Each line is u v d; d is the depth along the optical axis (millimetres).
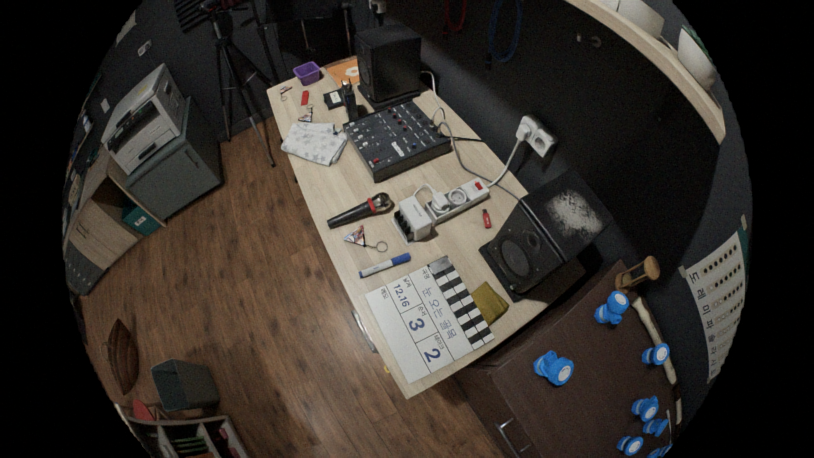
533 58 573
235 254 1477
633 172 467
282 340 1268
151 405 805
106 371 862
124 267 1375
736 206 198
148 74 1025
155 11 660
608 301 466
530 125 669
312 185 808
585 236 450
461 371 813
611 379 440
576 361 471
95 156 938
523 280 573
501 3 517
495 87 764
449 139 895
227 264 1446
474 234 739
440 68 964
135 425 373
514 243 550
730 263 232
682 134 305
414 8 871
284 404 1110
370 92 926
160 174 1234
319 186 807
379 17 1141
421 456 1011
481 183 769
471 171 826
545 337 500
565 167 668
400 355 593
